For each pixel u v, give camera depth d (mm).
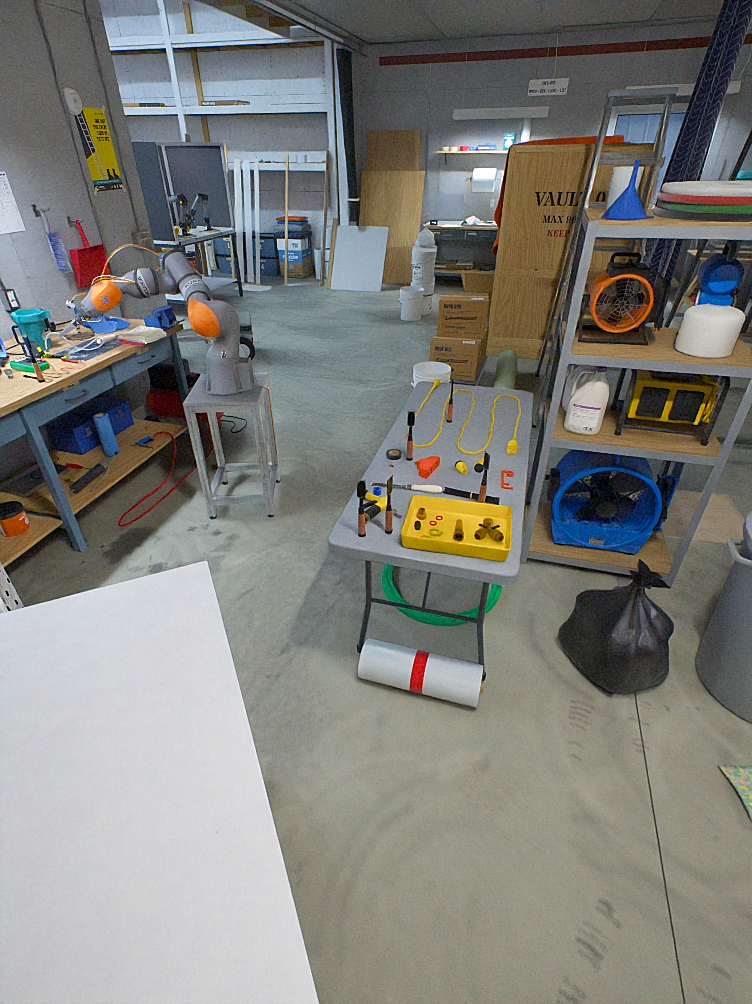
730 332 1953
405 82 7383
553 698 2057
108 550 2836
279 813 1710
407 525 1731
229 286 8292
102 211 3492
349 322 6548
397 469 2080
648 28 6458
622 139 4801
